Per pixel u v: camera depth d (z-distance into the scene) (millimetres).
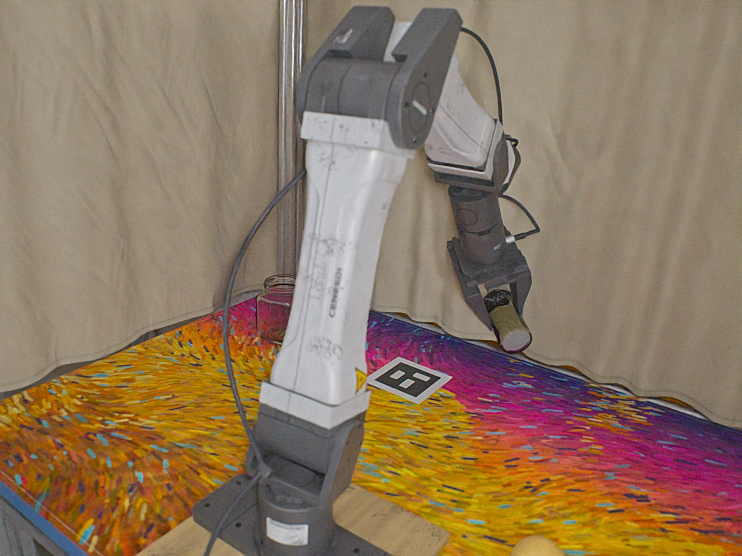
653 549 560
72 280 783
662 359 802
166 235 898
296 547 490
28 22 663
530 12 786
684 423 765
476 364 885
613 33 734
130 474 619
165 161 864
